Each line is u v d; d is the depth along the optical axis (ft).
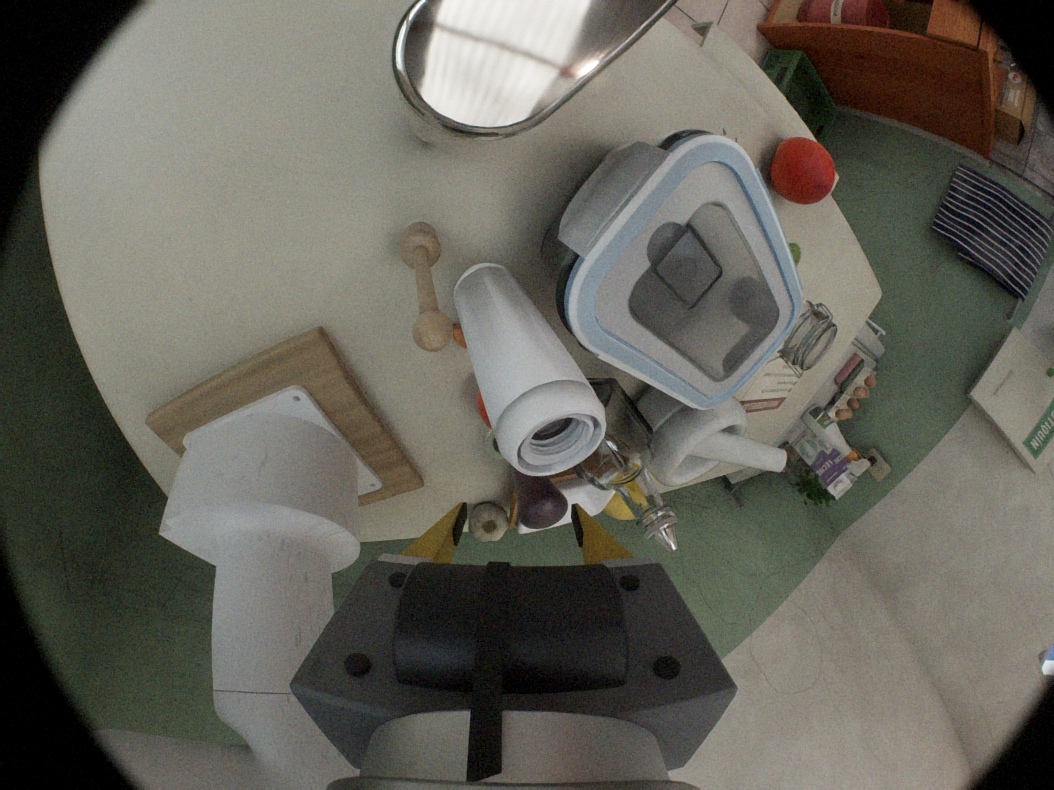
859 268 1.139
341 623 0.202
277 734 0.212
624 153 0.372
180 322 0.382
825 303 1.213
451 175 0.467
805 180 0.545
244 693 0.229
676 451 0.912
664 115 0.491
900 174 2.071
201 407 0.479
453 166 0.457
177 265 0.322
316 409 0.611
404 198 0.464
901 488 2.467
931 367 2.189
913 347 2.382
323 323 0.548
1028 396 0.986
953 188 1.414
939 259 1.924
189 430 0.490
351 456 0.724
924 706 1.093
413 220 0.497
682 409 0.933
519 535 2.006
